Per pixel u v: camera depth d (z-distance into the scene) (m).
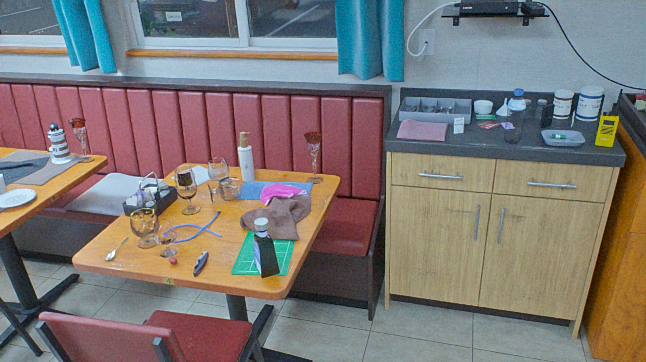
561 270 2.065
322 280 2.355
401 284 2.328
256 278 1.510
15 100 2.893
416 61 2.256
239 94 2.485
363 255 2.179
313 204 1.884
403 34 2.059
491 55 2.157
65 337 1.313
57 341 1.314
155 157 2.761
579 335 2.218
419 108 2.244
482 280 2.194
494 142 1.914
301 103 2.406
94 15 2.411
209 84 2.494
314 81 2.437
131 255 1.651
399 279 2.317
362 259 2.232
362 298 2.339
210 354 1.636
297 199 1.892
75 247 2.737
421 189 2.069
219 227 1.775
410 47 2.235
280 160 2.549
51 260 2.928
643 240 1.783
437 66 2.241
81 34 2.505
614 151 1.792
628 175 1.847
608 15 1.969
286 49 2.441
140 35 2.642
